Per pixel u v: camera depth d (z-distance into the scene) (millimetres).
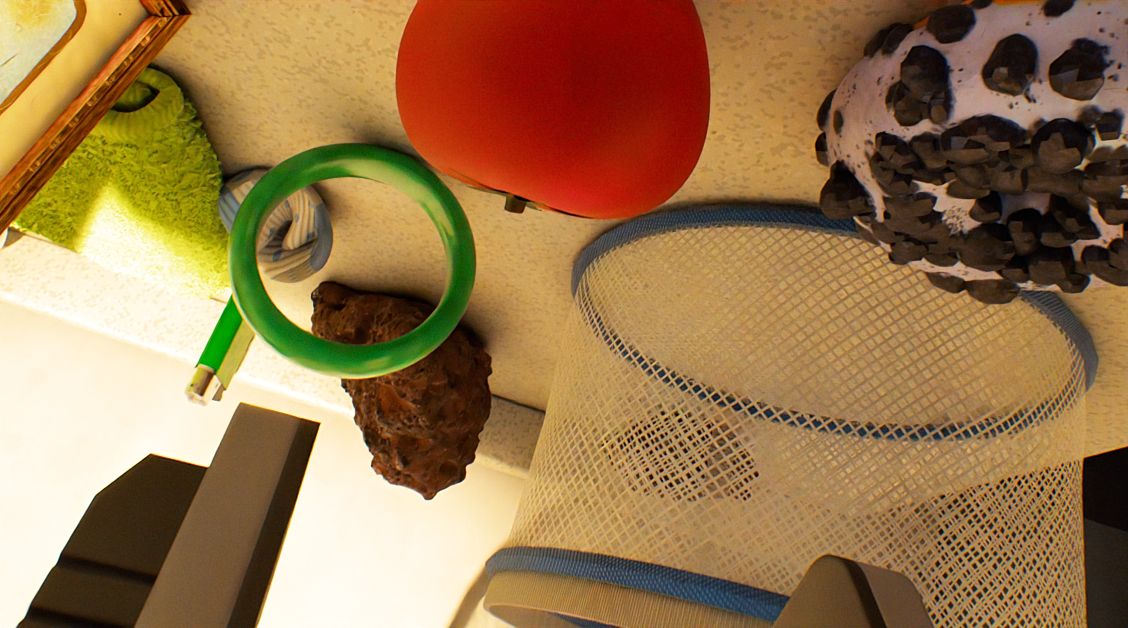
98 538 62
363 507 470
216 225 353
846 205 187
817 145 198
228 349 416
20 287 463
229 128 308
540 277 341
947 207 184
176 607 55
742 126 228
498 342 415
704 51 166
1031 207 185
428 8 165
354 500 471
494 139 156
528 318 380
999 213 183
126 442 462
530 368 434
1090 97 148
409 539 467
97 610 57
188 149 294
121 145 279
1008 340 282
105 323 463
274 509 64
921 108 165
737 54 205
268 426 70
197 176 305
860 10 184
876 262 265
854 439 393
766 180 245
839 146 189
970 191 176
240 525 61
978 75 159
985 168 164
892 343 301
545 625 313
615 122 152
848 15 186
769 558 204
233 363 429
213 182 314
